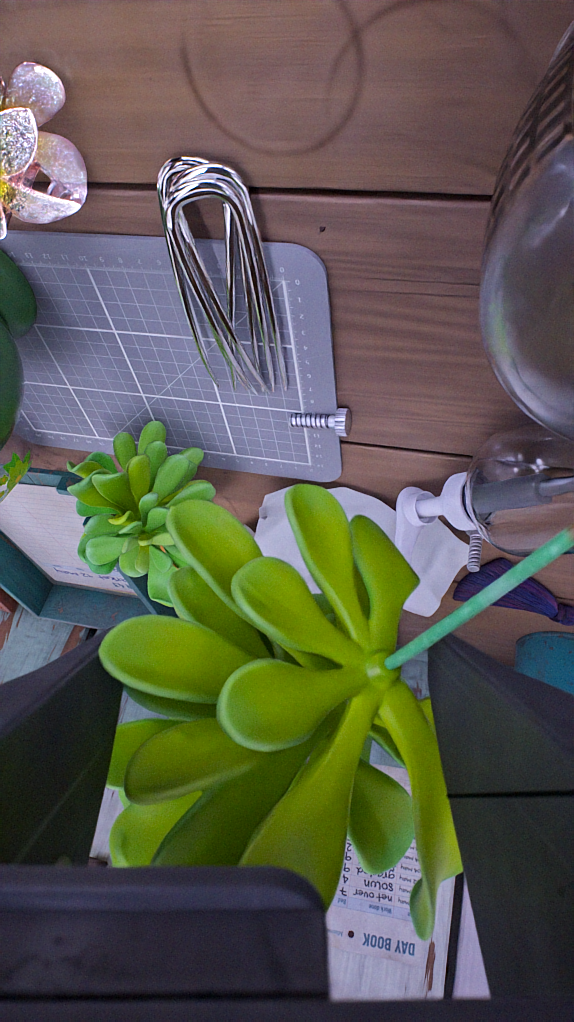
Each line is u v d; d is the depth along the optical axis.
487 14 0.196
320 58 0.217
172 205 0.254
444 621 0.112
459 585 0.502
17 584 0.662
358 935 0.532
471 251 0.265
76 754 0.104
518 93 0.212
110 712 0.121
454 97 0.218
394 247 0.272
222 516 0.138
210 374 0.348
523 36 0.199
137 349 0.358
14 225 0.310
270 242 0.282
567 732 0.080
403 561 0.149
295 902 0.051
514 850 0.089
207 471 0.457
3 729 0.081
